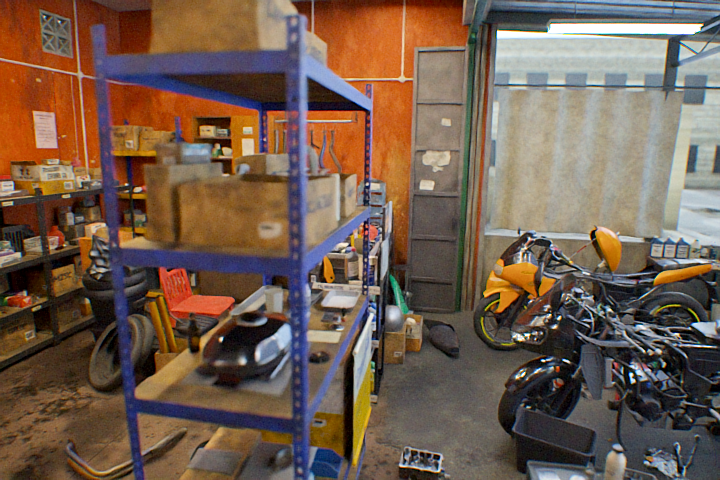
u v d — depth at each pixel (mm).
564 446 2583
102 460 2553
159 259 1319
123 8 5101
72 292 4195
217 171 1715
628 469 2486
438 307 5071
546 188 4785
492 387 3479
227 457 1817
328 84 1432
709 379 2493
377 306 3084
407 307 4760
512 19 4389
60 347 3995
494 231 10427
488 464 2603
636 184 4594
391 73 4833
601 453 2698
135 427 1451
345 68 4903
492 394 3376
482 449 2738
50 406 3071
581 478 1592
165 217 1417
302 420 1338
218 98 1944
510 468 2569
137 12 5171
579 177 4739
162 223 1421
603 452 2707
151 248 1321
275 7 1308
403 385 3494
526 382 2571
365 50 4832
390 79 4828
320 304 2347
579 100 4574
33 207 4240
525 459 2491
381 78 4842
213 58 1179
